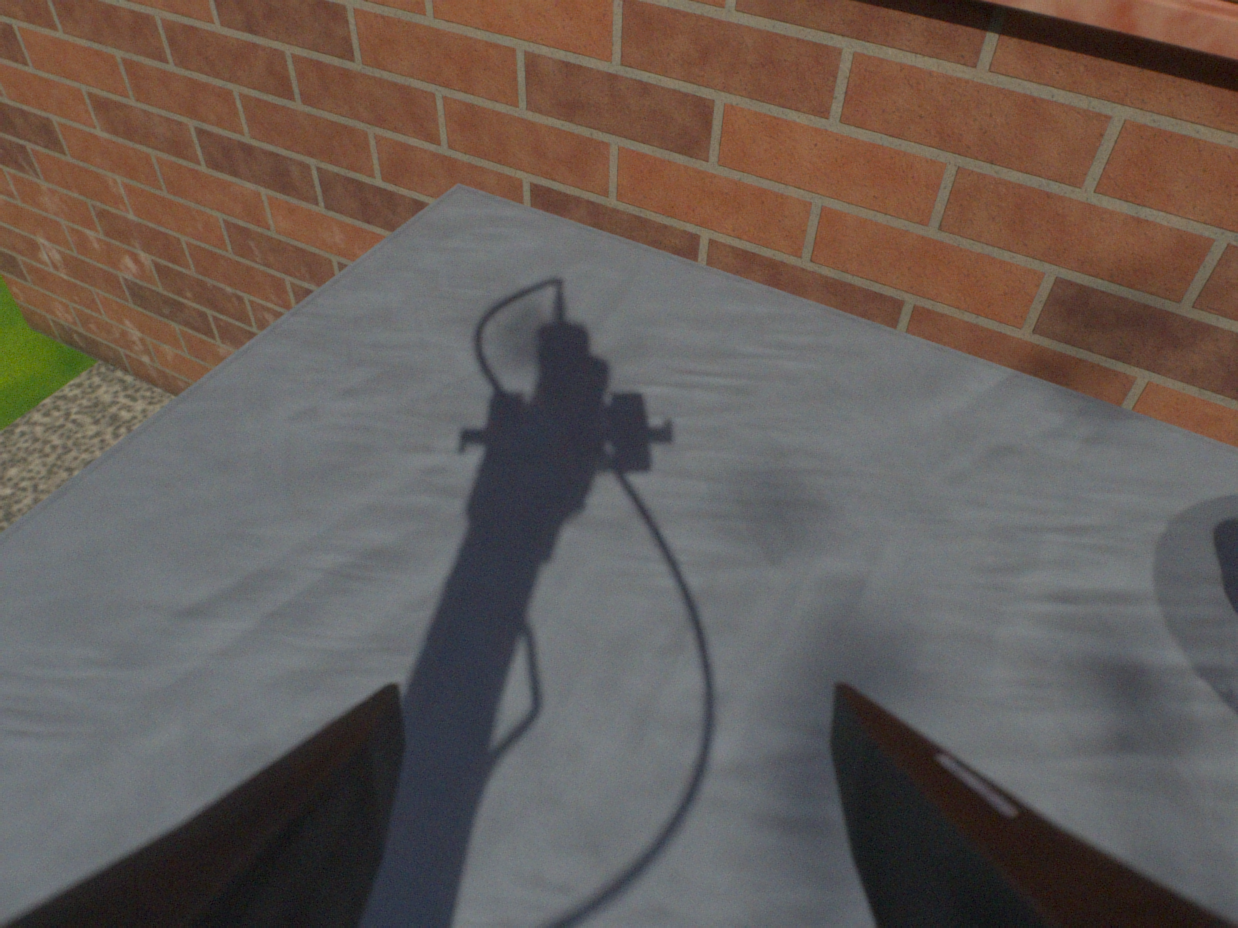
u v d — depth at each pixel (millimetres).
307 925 92
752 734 573
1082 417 781
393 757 118
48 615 616
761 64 826
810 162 866
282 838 86
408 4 968
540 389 784
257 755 553
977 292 869
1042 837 84
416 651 607
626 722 576
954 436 760
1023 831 85
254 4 1072
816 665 608
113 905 73
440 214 966
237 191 1321
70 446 1761
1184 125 693
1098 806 546
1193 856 526
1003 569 667
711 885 510
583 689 591
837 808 542
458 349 817
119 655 597
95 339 1875
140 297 1666
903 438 757
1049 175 767
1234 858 525
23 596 625
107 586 633
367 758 106
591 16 876
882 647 619
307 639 610
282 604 628
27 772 540
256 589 636
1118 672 610
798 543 678
